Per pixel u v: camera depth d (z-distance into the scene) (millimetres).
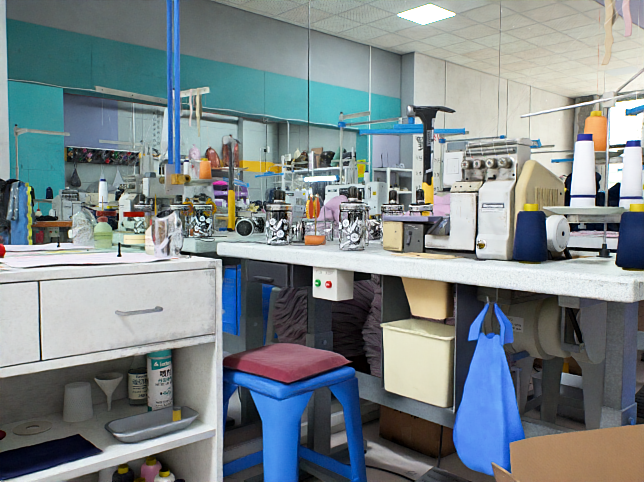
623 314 1158
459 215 1257
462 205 1250
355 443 1503
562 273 969
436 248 1310
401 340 1255
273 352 1532
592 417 1817
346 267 1351
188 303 1331
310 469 1785
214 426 1404
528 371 1965
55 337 1138
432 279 1170
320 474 1750
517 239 1116
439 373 1184
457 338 1169
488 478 1863
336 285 1398
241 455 1917
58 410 1504
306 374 1391
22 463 1197
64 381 1511
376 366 2151
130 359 1629
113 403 1576
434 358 1191
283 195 1715
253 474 1880
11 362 1087
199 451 1463
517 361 1993
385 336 1289
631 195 1125
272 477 1331
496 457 1068
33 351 1112
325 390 1907
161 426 1332
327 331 1901
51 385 1489
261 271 1606
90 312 1182
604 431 1082
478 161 1225
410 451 2068
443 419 1588
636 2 4019
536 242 1096
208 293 1366
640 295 905
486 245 1211
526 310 1403
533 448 1033
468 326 1193
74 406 1437
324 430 1912
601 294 920
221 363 1399
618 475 1063
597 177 3154
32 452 1249
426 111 1689
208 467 1432
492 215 1206
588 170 1035
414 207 1575
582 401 2131
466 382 1135
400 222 1375
